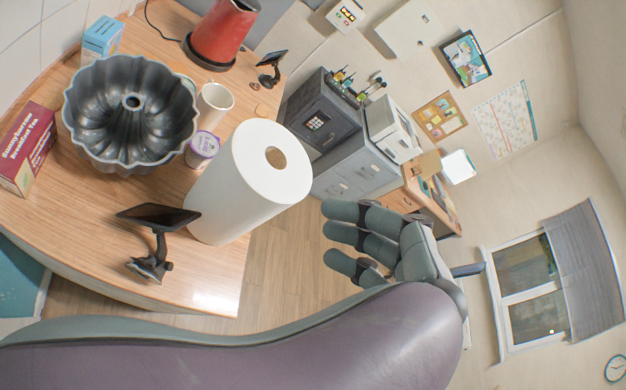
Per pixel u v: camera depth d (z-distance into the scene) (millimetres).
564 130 1926
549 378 1154
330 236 151
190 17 658
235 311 422
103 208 324
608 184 1361
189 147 440
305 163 379
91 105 342
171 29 579
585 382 824
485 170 2626
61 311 617
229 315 410
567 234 1598
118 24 333
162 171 432
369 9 1367
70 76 323
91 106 343
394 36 1428
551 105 1721
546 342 1384
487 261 2205
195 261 412
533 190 2092
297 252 1753
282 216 1799
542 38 1235
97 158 269
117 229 330
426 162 2234
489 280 2044
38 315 506
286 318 1446
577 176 1698
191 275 395
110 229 321
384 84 1783
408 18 1310
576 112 1691
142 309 909
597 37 749
